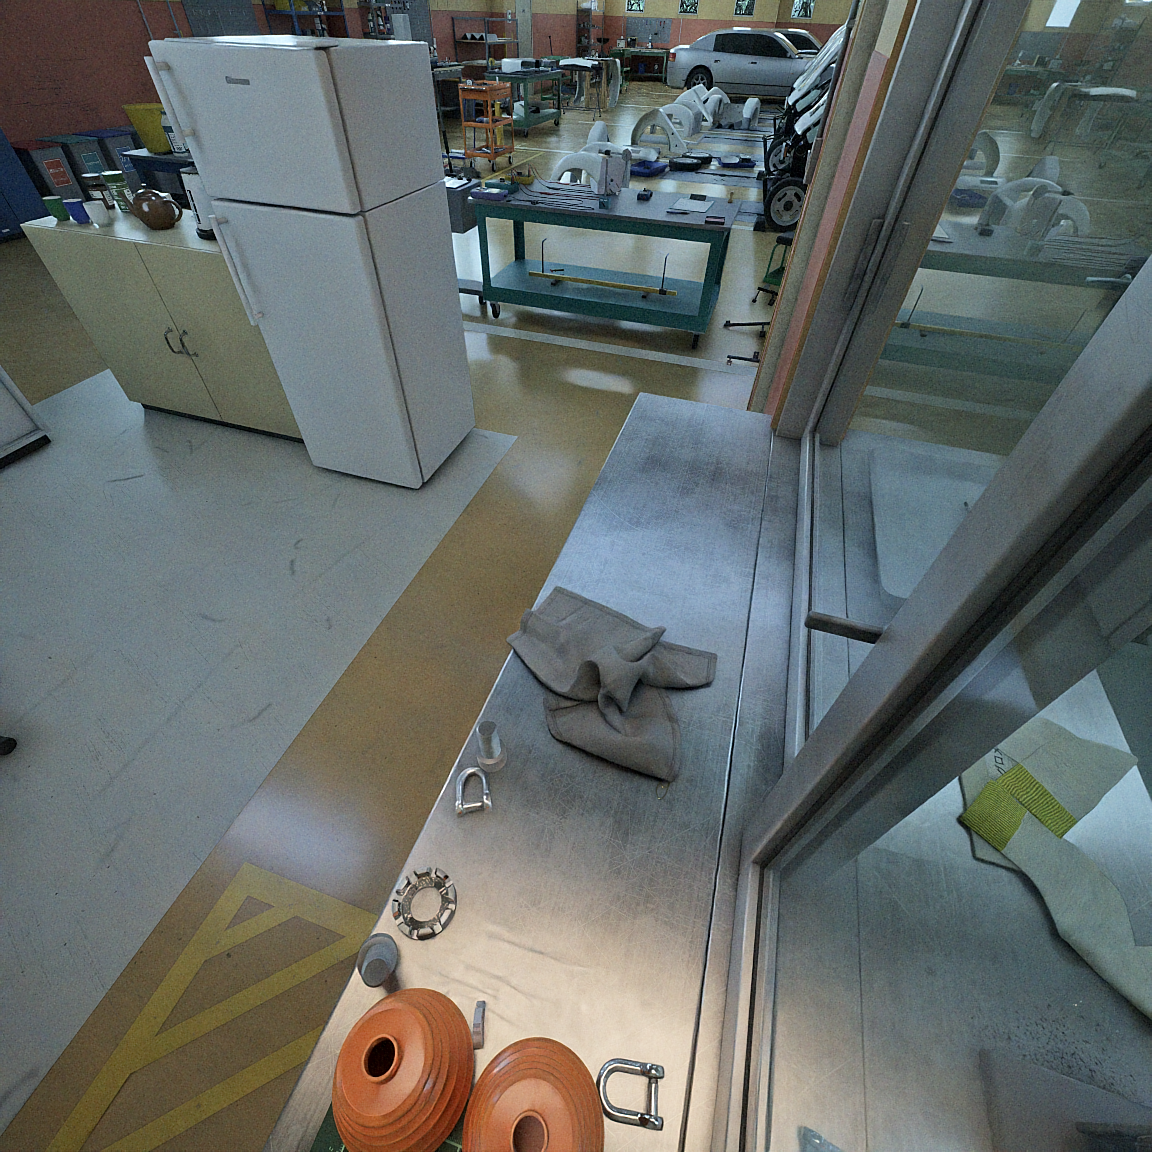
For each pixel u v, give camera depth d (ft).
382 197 5.730
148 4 18.811
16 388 8.025
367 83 5.169
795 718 1.853
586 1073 1.233
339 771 5.093
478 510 7.801
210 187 5.659
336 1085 1.074
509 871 1.621
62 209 7.446
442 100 35.299
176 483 8.049
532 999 1.412
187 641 6.074
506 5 38.015
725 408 3.582
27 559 6.890
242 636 6.141
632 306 11.357
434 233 6.766
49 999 3.881
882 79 2.254
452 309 7.596
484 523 7.607
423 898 1.566
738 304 13.707
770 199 17.874
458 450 8.842
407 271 6.431
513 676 2.097
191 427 9.112
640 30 57.629
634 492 2.926
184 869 4.482
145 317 7.843
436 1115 1.138
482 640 6.194
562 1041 1.356
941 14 2.026
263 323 6.658
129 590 6.574
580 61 34.990
